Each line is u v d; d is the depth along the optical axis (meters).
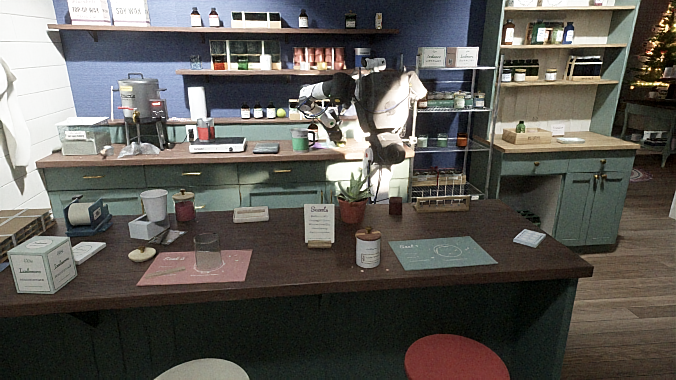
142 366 1.582
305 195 2.942
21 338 1.488
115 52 3.028
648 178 5.348
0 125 2.313
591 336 2.484
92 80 3.066
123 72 3.074
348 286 1.267
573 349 2.377
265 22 2.911
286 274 1.294
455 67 2.988
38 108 2.662
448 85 3.390
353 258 1.391
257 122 3.133
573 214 3.293
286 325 1.605
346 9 3.123
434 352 1.390
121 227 1.627
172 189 2.807
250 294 1.235
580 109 3.556
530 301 1.625
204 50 3.092
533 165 3.115
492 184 3.228
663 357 2.332
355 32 2.987
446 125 3.491
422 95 2.485
